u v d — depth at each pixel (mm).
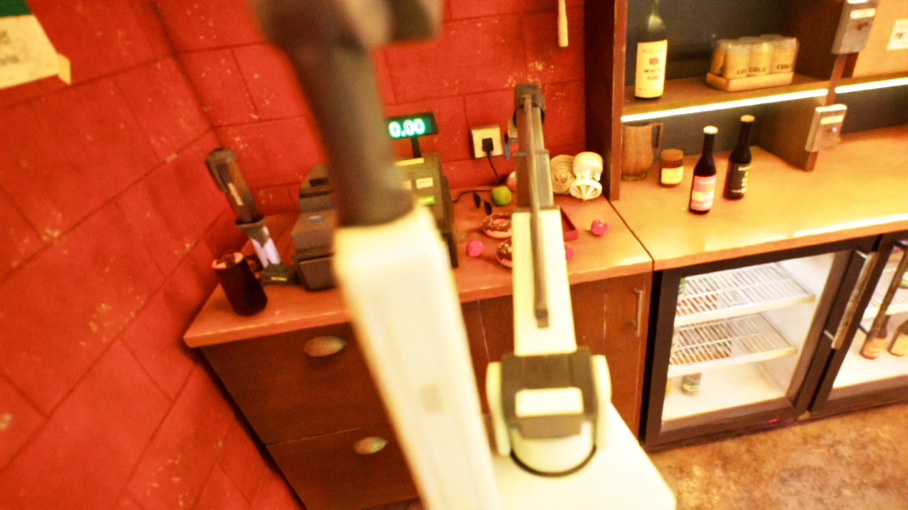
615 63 1191
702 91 1349
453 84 1416
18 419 691
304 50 294
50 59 848
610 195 1404
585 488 718
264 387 1192
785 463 1656
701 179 1239
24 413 701
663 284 1226
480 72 1410
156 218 1065
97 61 964
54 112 840
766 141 1629
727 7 1408
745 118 1234
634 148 1455
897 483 1564
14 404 688
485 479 516
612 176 1369
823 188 1370
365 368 1212
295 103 1374
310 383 1209
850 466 1627
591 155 1386
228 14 1227
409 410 419
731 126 1628
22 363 710
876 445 1684
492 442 801
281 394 1214
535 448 713
